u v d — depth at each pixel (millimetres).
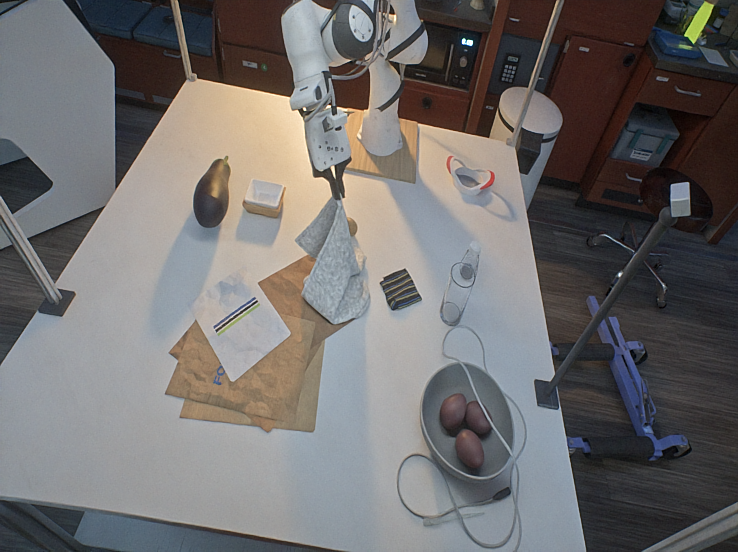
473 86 2421
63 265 2131
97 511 863
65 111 1999
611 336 2315
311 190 1445
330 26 913
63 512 1554
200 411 984
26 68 1825
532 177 2247
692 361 2290
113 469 897
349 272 1138
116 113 2835
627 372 2082
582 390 2103
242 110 1647
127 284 1150
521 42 2386
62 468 887
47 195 2144
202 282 1184
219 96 1679
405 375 1103
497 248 1403
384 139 1545
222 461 931
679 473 1928
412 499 936
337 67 2421
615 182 2667
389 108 1476
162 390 1002
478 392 1082
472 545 900
